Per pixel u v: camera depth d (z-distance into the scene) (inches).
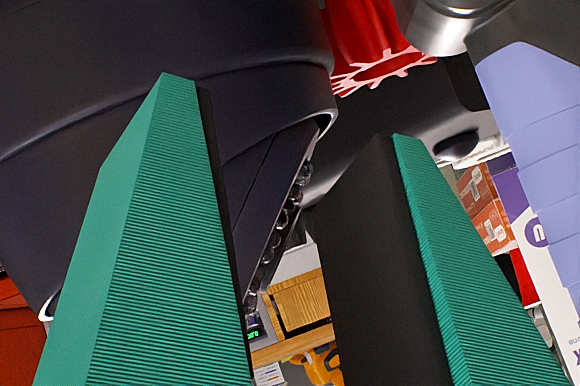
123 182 5.11
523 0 14.05
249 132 13.93
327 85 15.13
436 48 15.04
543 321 519.90
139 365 4.37
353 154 20.63
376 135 5.79
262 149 14.20
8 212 14.27
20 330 199.60
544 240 46.94
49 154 13.81
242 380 4.53
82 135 13.69
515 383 5.15
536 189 14.17
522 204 47.17
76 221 13.84
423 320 5.25
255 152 14.14
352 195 5.85
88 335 4.50
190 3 13.78
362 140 20.48
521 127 14.13
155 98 5.26
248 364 4.71
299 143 14.58
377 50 16.92
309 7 14.96
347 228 5.83
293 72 14.47
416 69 19.74
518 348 5.28
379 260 5.57
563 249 14.06
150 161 5.01
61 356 4.75
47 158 13.83
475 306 5.33
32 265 14.34
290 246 22.45
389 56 16.93
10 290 189.18
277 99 14.19
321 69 15.06
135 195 4.86
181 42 13.68
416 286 5.34
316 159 21.04
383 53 16.64
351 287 5.71
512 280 203.03
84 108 13.58
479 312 5.31
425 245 5.46
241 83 13.97
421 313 5.26
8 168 14.08
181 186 5.00
